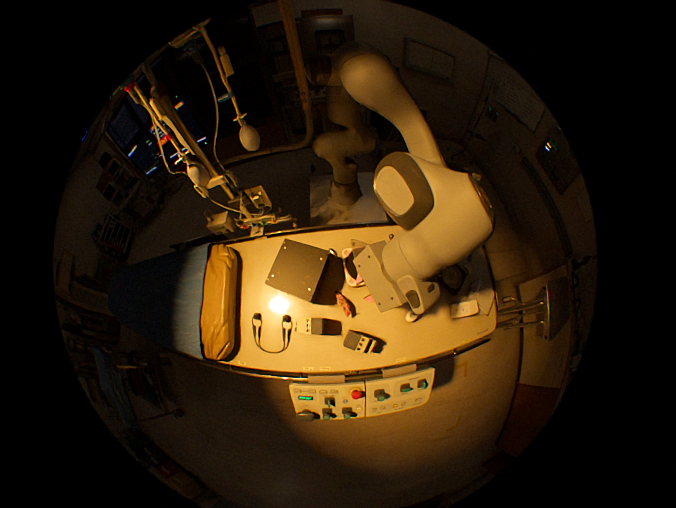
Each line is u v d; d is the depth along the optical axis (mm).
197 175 274
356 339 403
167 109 121
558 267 389
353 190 757
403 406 386
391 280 269
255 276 583
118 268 1701
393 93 156
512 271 1153
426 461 599
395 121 220
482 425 603
